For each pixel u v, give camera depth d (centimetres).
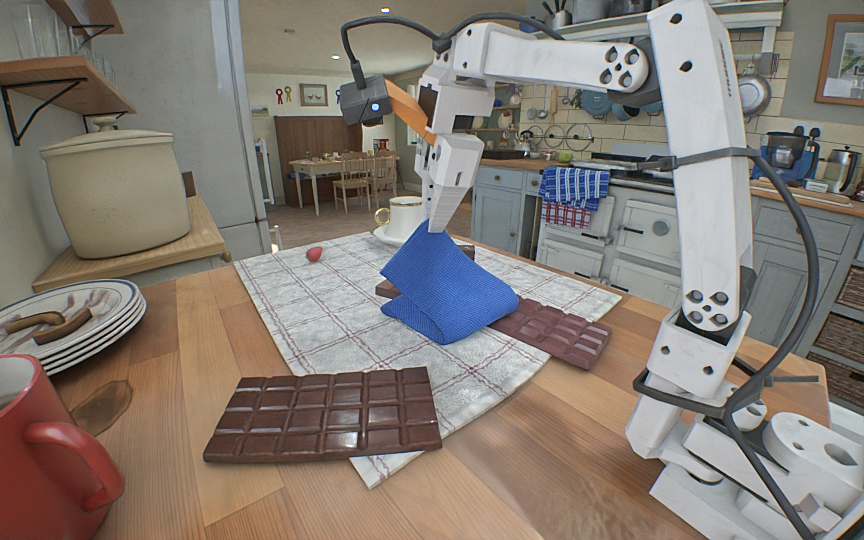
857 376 101.0
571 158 205.6
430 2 253.0
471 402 23.6
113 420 20.9
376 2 250.7
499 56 18.4
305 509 16.4
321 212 480.8
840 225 92.3
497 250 55.9
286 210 501.0
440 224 30.8
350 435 19.9
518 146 246.7
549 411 22.9
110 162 47.0
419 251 32.2
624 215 154.5
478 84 25.4
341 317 35.0
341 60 456.6
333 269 47.6
